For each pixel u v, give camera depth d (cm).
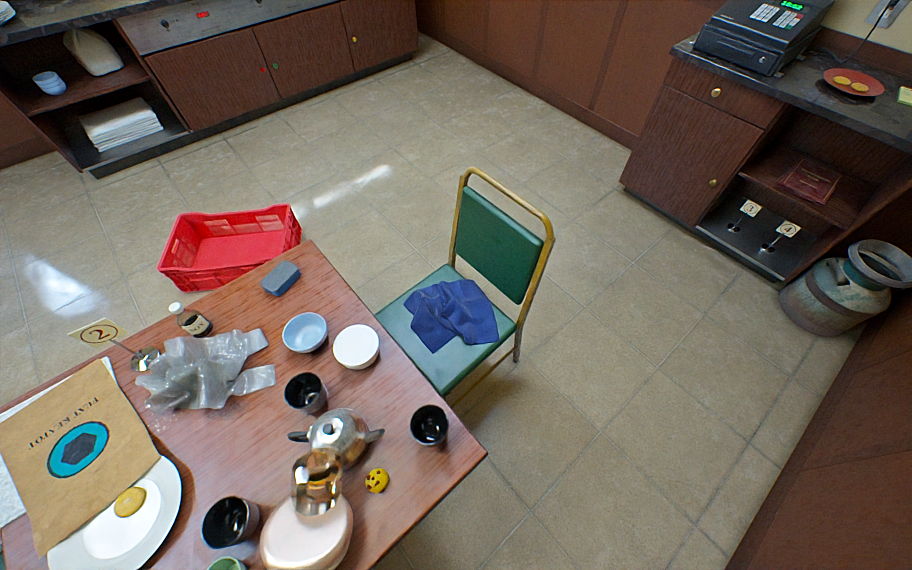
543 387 174.0
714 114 178.6
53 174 254.9
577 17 254.5
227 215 210.5
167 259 190.8
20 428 91.1
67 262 212.2
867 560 93.5
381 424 93.2
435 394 97.6
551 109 307.8
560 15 263.0
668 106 192.7
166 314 193.7
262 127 288.8
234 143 276.8
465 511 145.4
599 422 165.2
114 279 205.9
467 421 164.8
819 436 151.7
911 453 107.8
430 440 90.1
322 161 266.1
